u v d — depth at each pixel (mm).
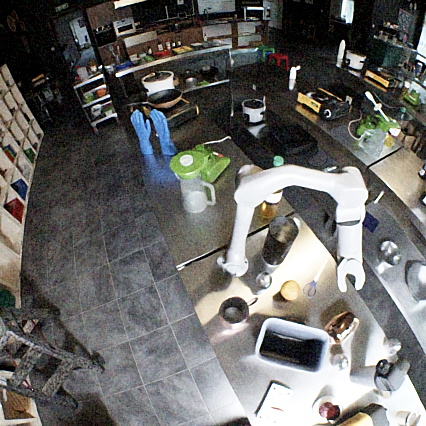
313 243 853
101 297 1595
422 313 1022
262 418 492
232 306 733
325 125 1338
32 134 3043
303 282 765
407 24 3848
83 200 2248
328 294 723
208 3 5345
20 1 2801
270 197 837
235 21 4145
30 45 3890
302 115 1434
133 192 2227
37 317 1181
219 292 782
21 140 2625
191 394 1150
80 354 1322
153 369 1262
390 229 1456
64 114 3848
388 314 1250
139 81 4247
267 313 717
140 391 1170
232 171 1136
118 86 4264
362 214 421
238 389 576
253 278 800
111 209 2124
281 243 667
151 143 1361
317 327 661
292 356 614
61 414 1015
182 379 1214
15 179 2351
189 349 1333
